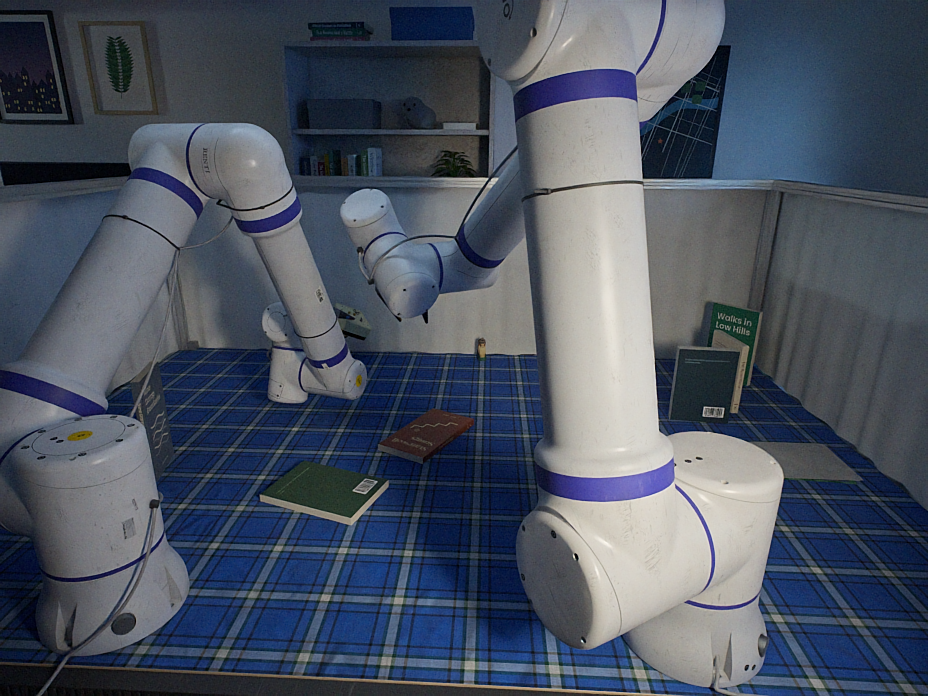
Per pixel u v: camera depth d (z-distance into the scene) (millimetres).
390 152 2571
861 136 2465
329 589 937
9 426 850
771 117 2462
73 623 818
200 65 2536
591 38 575
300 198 1866
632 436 632
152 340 1873
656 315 1932
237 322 2016
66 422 851
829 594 934
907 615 893
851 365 1413
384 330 1998
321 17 2445
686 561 666
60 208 1463
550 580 676
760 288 1845
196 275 1965
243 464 1302
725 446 792
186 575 927
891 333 1268
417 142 2550
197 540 1052
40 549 789
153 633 852
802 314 1635
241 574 969
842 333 1453
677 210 1815
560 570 655
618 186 598
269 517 1117
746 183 1751
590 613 620
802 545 1048
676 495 701
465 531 1079
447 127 2296
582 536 632
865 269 1373
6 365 892
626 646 834
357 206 1116
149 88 2563
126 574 823
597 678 783
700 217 1821
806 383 1599
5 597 919
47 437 807
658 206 1817
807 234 1612
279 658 811
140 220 1010
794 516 1130
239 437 1422
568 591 648
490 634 852
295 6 2438
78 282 956
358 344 2018
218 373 1819
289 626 865
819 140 2480
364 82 2485
